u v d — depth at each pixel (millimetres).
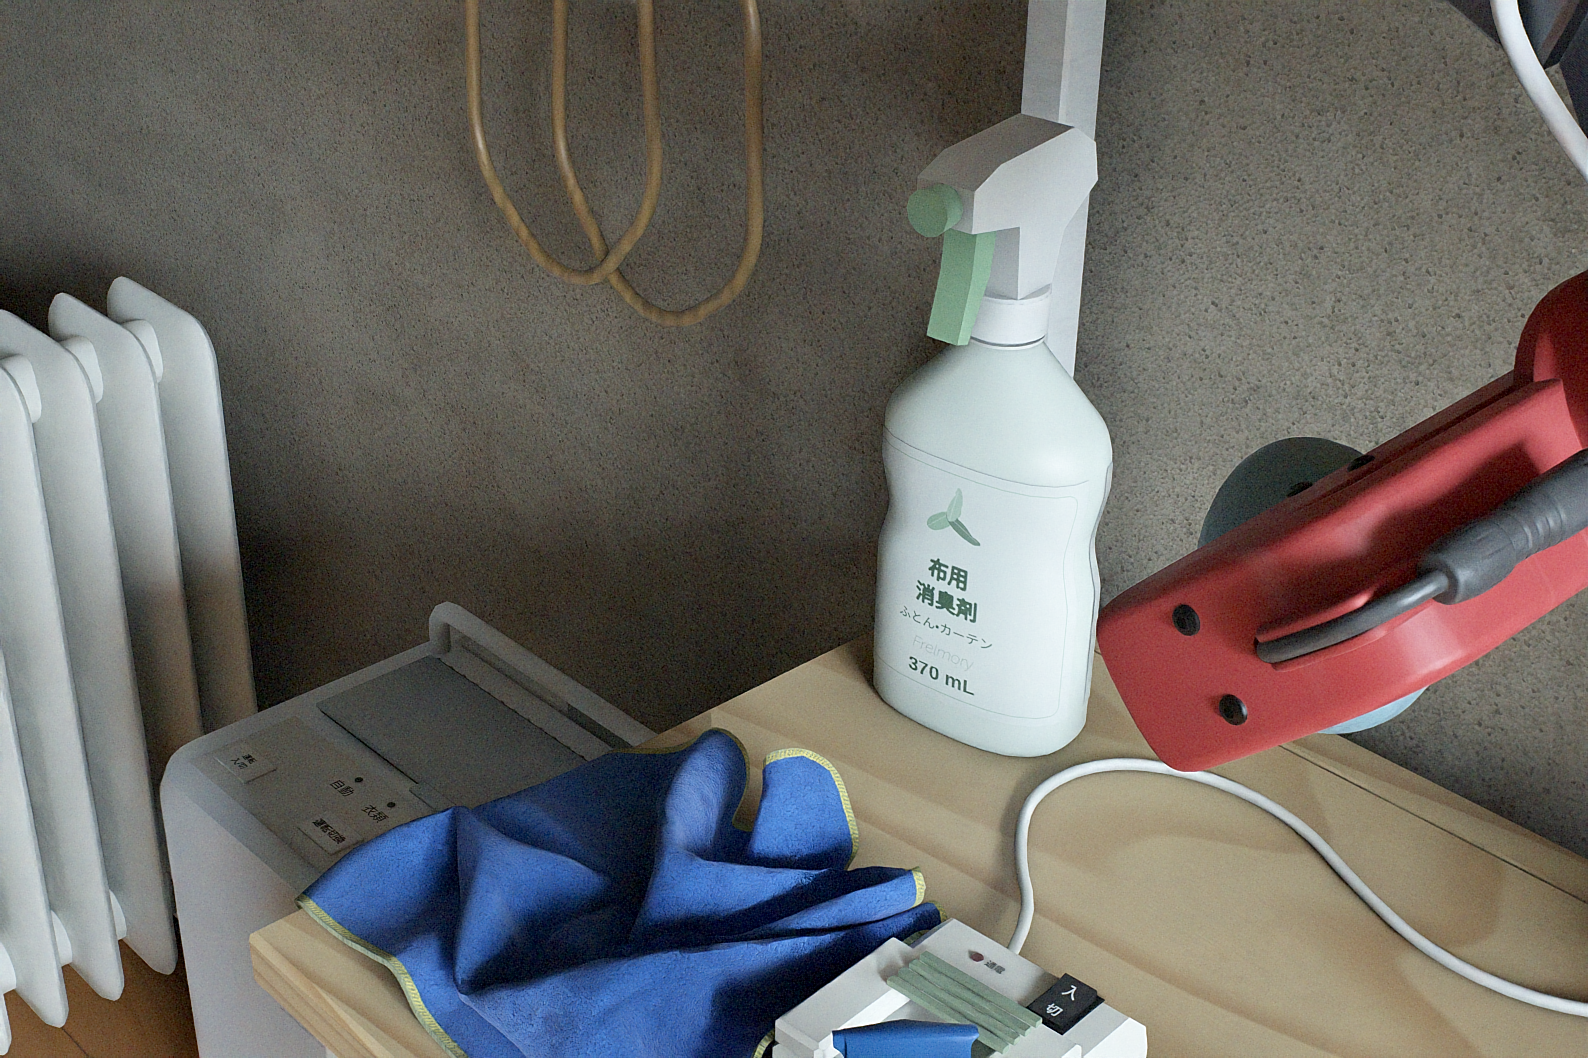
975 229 778
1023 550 847
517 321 1311
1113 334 963
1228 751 392
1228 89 875
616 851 826
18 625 1501
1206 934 795
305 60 1395
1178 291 928
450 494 1435
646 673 1330
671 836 769
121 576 1577
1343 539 362
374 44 1329
